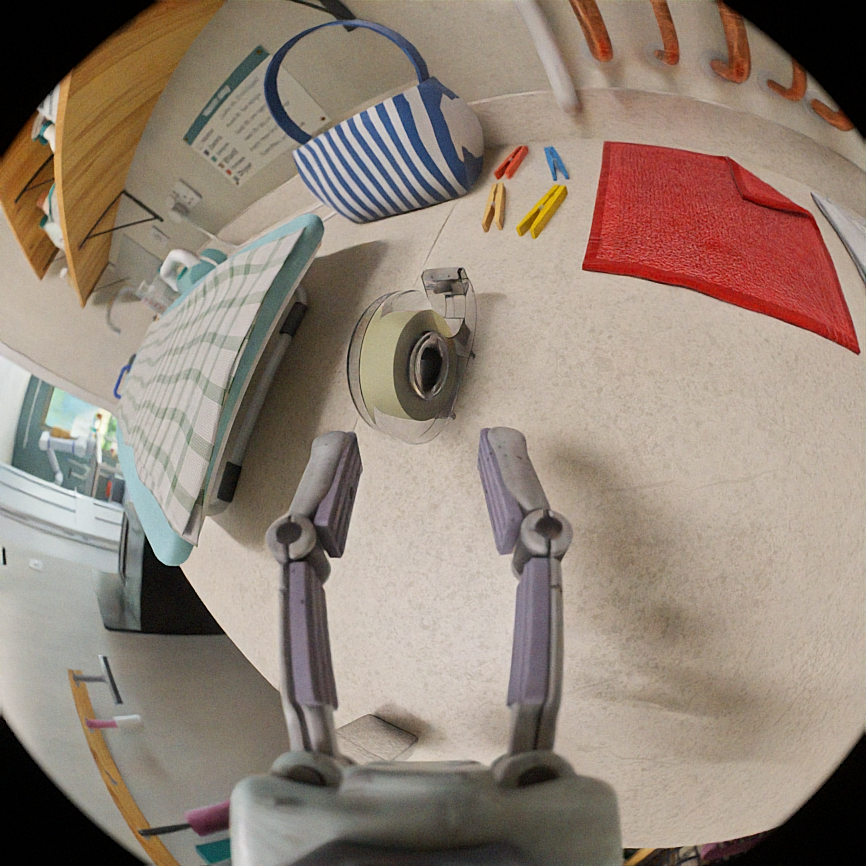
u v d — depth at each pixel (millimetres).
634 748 83
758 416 110
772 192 104
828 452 79
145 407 269
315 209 433
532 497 74
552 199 202
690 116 128
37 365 577
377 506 191
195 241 629
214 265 556
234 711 738
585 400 158
